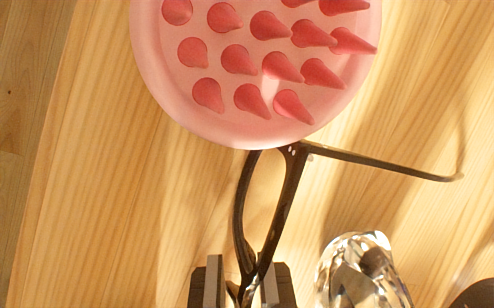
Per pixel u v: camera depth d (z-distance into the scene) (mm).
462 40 203
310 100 147
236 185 200
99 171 180
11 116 958
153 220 196
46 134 169
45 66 939
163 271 207
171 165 188
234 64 125
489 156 237
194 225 202
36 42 916
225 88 137
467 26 201
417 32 195
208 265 181
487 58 211
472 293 258
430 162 226
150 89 129
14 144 983
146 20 118
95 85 167
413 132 216
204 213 201
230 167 196
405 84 204
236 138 139
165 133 182
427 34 197
